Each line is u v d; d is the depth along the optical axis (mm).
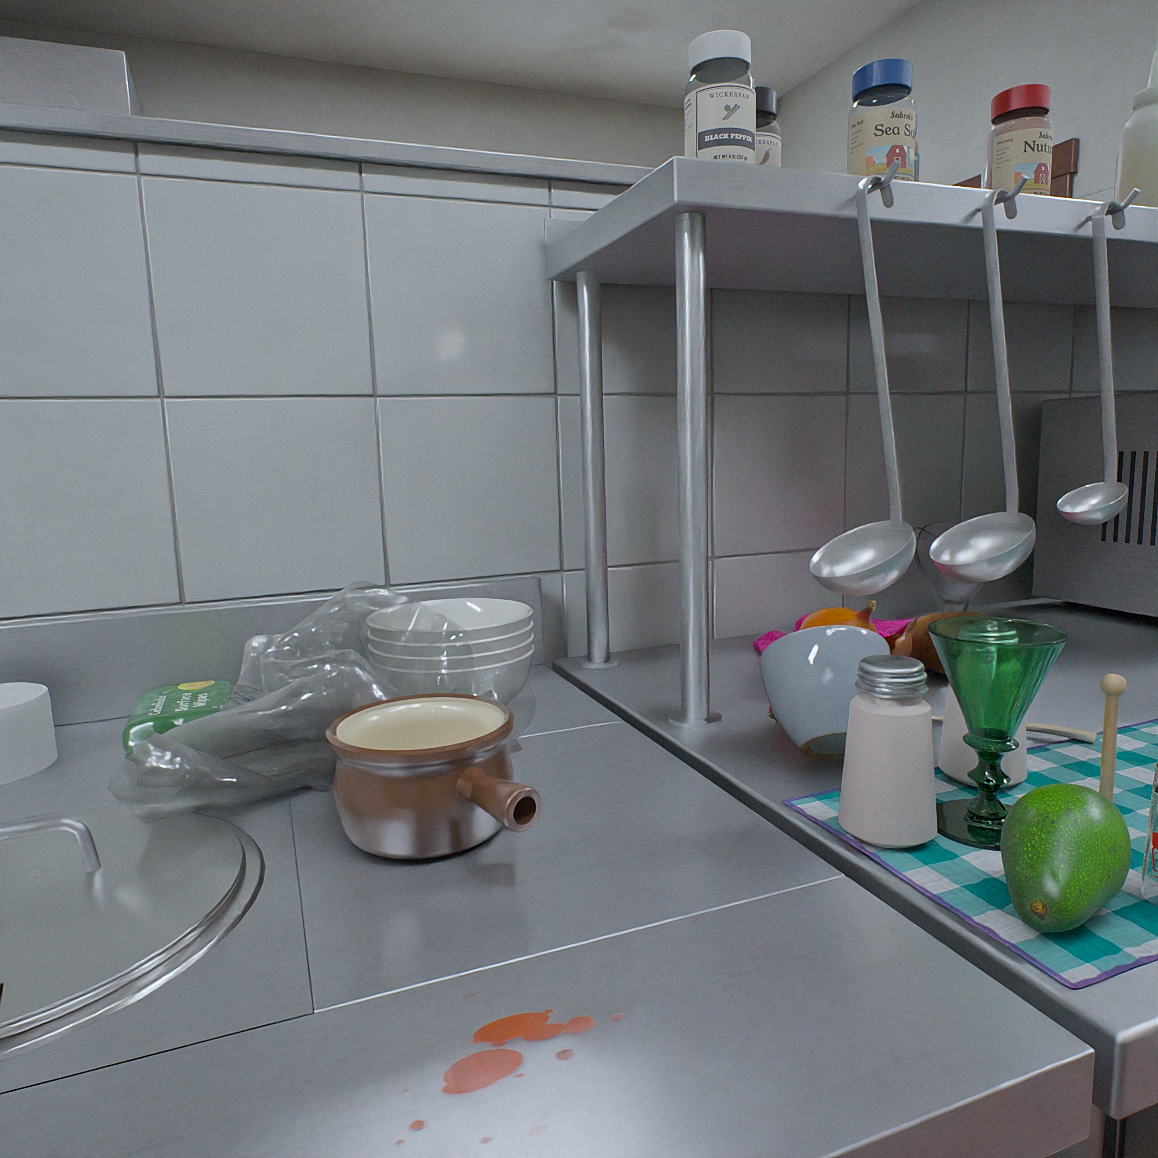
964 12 3338
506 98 4235
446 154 857
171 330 796
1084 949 391
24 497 771
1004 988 367
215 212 797
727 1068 325
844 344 1076
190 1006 372
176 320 797
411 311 874
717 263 849
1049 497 1156
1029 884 397
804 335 1053
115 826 537
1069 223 779
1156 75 922
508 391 923
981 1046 333
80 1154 294
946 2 3416
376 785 484
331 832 540
